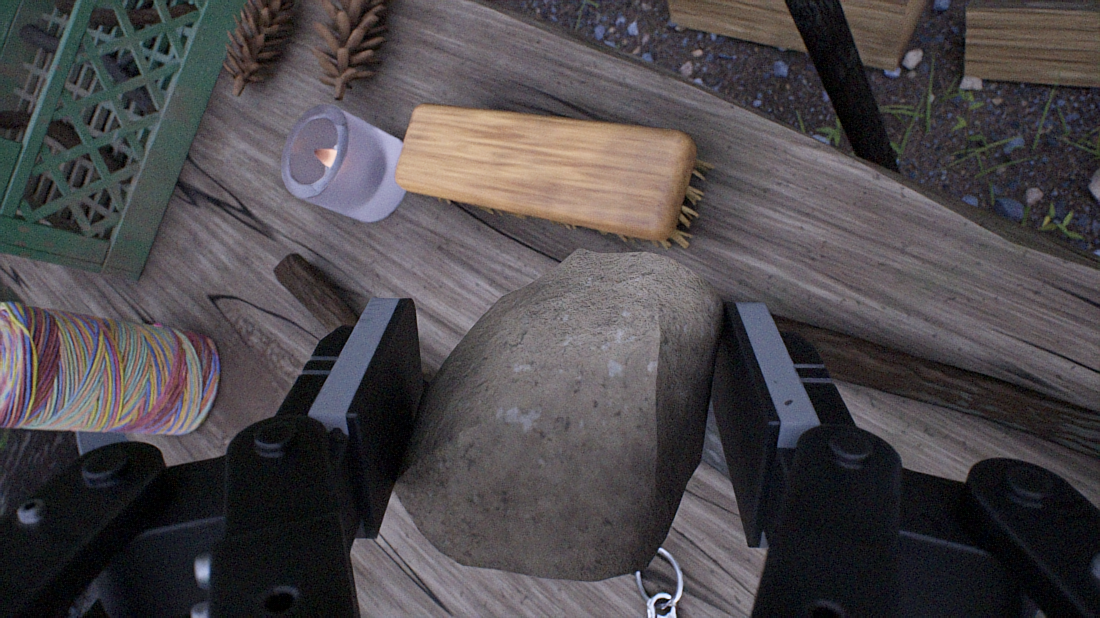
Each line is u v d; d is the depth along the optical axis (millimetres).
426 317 492
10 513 81
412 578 463
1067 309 311
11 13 530
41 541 77
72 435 1565
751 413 106
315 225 564
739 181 396
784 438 98
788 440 98
